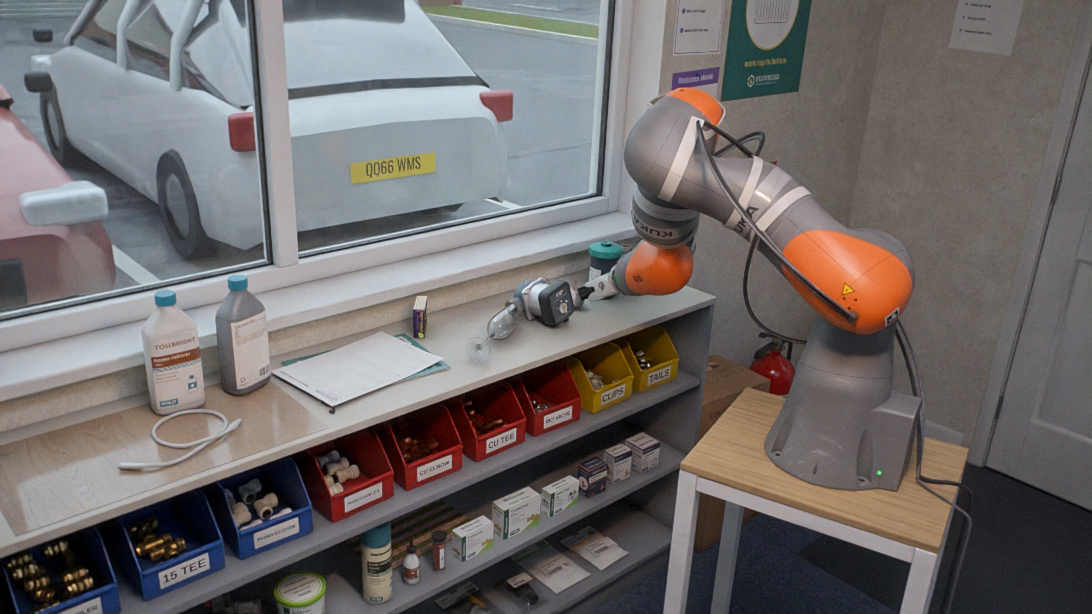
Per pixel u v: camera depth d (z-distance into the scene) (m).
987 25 3.009
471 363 1.994
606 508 2.824
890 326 1.631
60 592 1.615
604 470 2.402
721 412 2.759
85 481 1.518
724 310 3.153
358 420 1.744
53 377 1.658
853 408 1.602
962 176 3.184
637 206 1.796
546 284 2.212
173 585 1.633
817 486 1.636
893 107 3.313
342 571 2.086
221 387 1.844
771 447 1.716
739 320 3.238
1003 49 2.988
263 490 1.930
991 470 3.349
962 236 3.232
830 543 2.899
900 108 3.295
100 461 1.576
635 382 2.418
